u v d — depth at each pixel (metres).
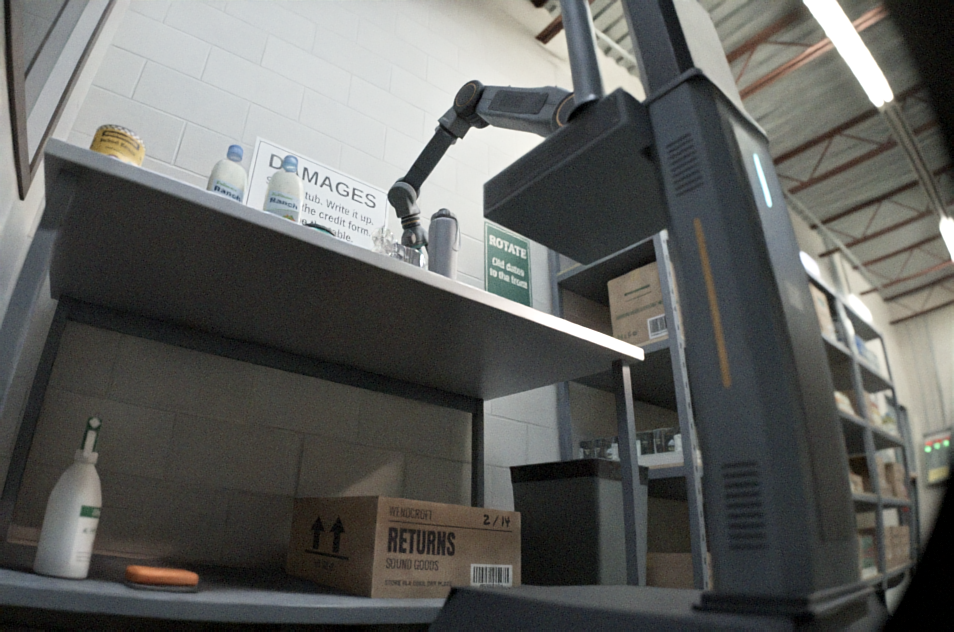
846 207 5.093
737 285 0.597
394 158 2.301
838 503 0.540
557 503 1.726
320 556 1.238
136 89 1.762
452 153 2.516
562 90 1.096
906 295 6.625
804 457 0.516
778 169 4.765
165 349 1.554
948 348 5.922
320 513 1.298
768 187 0.718
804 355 0.595
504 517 1.248
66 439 1.345
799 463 0.506
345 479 1.719
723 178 0.656
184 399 1.538
